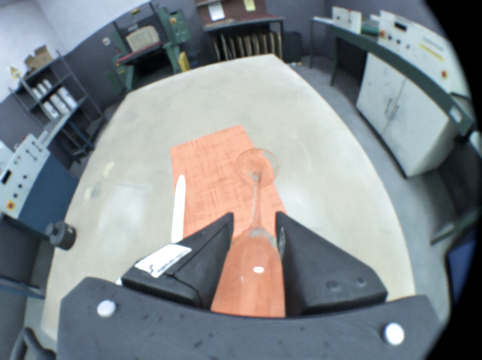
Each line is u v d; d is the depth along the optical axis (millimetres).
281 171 317
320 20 1199
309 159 306
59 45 2123
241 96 514
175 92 692
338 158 278
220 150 402
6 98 1336
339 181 253
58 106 2099
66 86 2462
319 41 1948
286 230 78
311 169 292
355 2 714
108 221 397
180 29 1840
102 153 605
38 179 1233
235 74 629
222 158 386
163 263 63
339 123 322
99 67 2799
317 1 1327
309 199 263
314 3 1383
